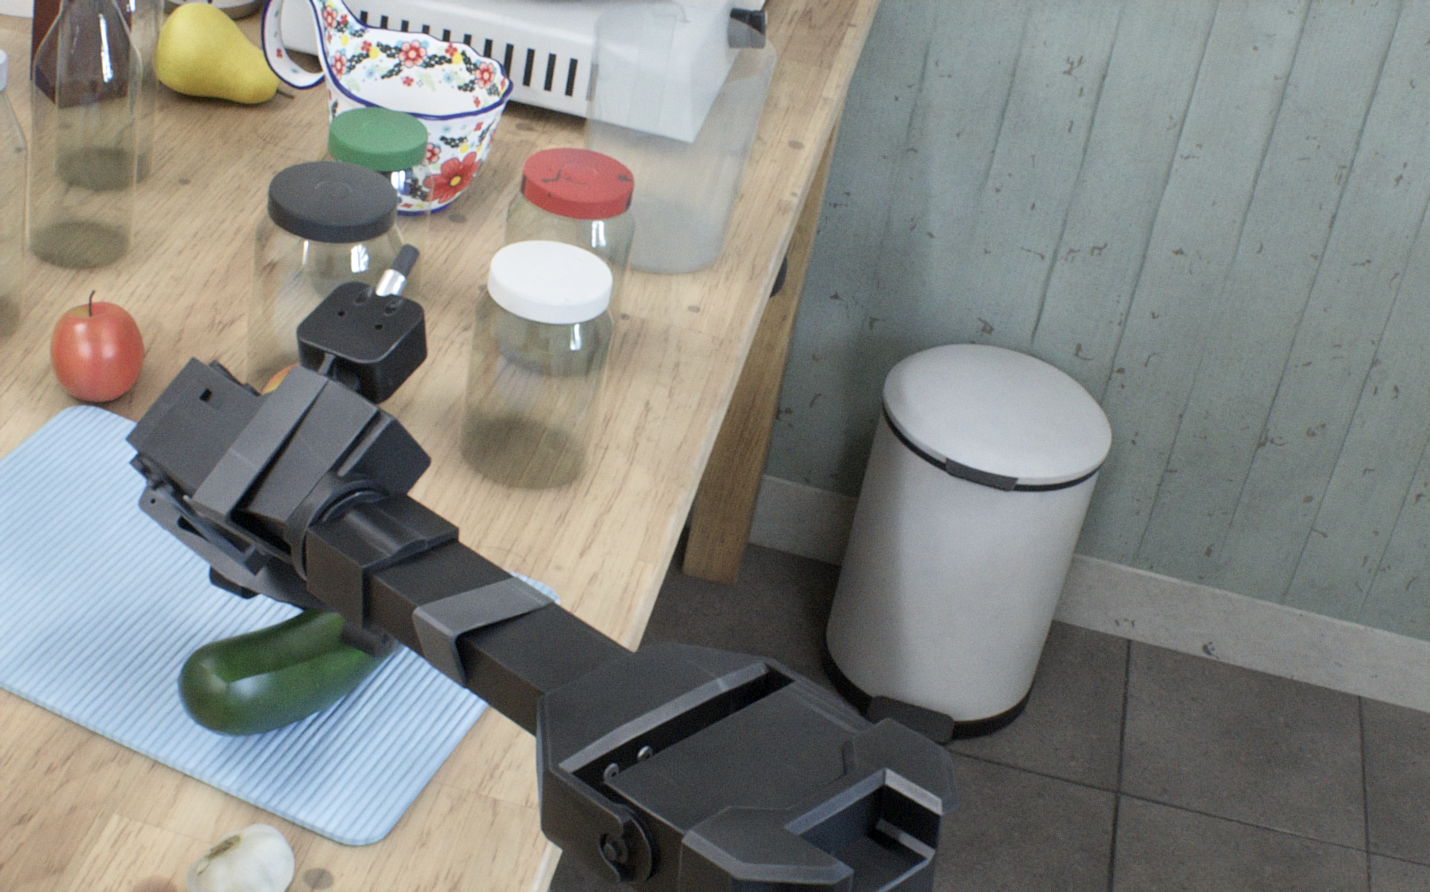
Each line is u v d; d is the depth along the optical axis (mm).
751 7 1815
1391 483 2553
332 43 1473
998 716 2505
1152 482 2611
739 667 753
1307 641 2672
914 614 2416
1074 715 2571
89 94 1538
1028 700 2580
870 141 2459
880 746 707
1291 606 2663
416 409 1295
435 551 809
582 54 1595
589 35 1592
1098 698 2606
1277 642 2680
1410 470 2540
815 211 2395
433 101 1530
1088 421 2383
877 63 2411
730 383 1396
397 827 1007
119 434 1212
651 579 1202
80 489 1164
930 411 2343
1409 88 2310
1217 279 2466
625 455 1295
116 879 944
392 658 1099
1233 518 2615
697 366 1391
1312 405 2522
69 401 1237
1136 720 2583
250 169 1502
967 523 2341
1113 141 2407
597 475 1273
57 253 1368
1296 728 2621
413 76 1522
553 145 1610
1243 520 2614
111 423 1219
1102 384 2559
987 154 2442
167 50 1538
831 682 2538
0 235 1373
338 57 1482
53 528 1132
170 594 1107
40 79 1544
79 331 1208
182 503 885
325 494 816
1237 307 2478
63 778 989
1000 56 2381
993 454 2306
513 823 1024
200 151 1511
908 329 2568
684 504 1277
